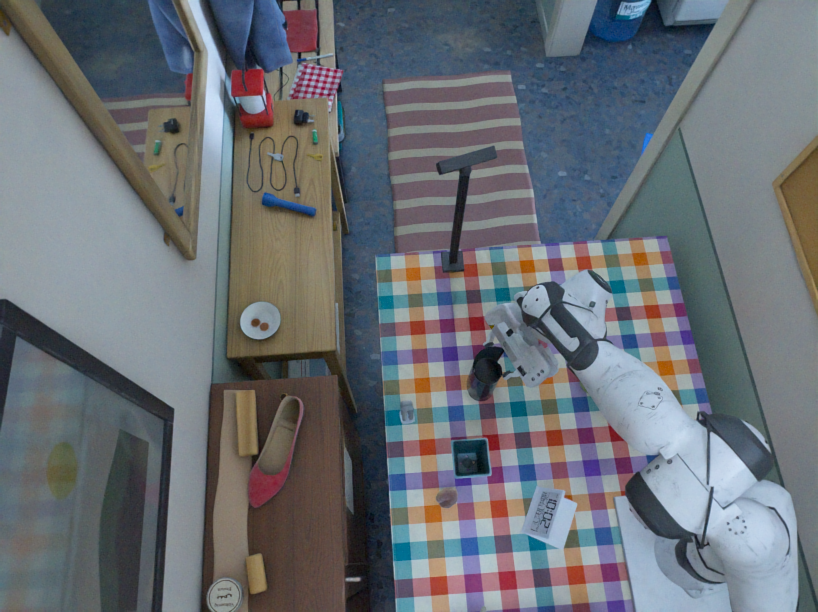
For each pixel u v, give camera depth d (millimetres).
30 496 699
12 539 662
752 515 881
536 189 2728
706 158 1613
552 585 1406
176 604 1158
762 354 1428
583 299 1246
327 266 1705
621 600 1393
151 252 1163
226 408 1437
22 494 685
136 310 1076
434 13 3119
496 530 1451
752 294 1451
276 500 1361
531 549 1435
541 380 1365
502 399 1568
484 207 2689
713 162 1580
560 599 1395
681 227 1779
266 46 1792
